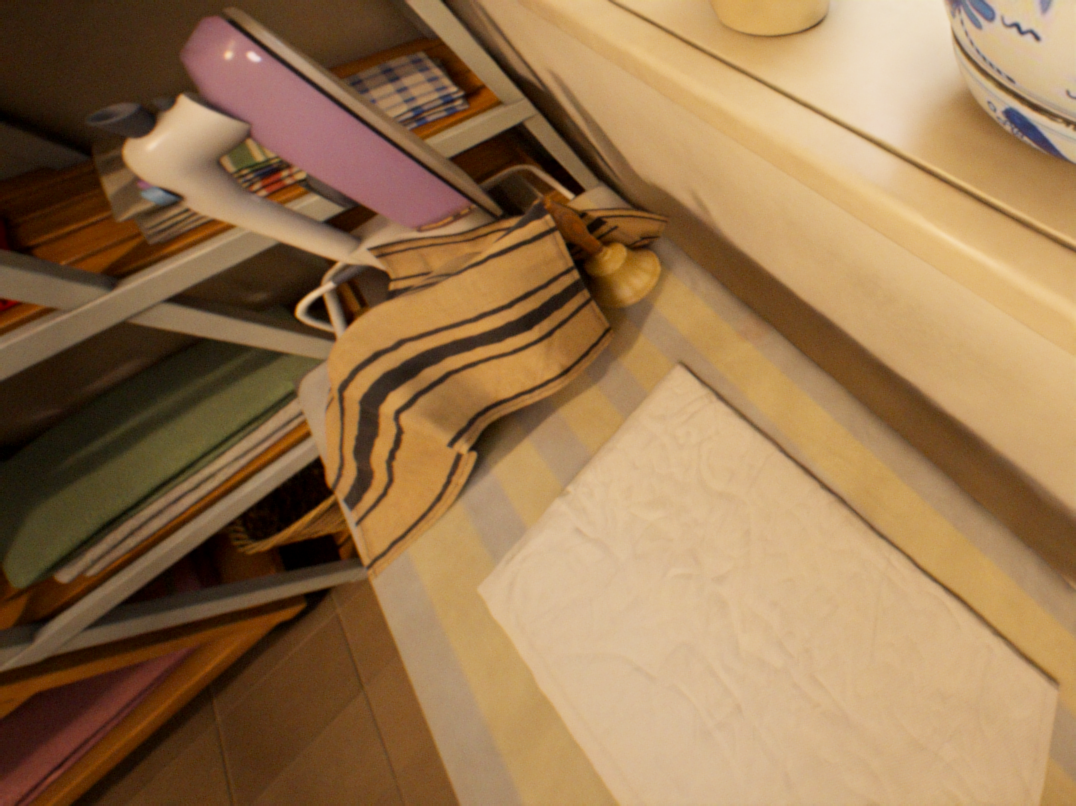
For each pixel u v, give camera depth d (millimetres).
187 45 283
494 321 288
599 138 697
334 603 862
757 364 392
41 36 485
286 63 313
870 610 283
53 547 504
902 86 209
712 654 267
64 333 404
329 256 397
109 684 677
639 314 420
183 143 293
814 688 259
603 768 238
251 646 818
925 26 252
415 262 448
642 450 339
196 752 735
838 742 246
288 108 318
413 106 579
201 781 715
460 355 288
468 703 255
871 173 169
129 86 546
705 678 261
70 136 530
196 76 291
